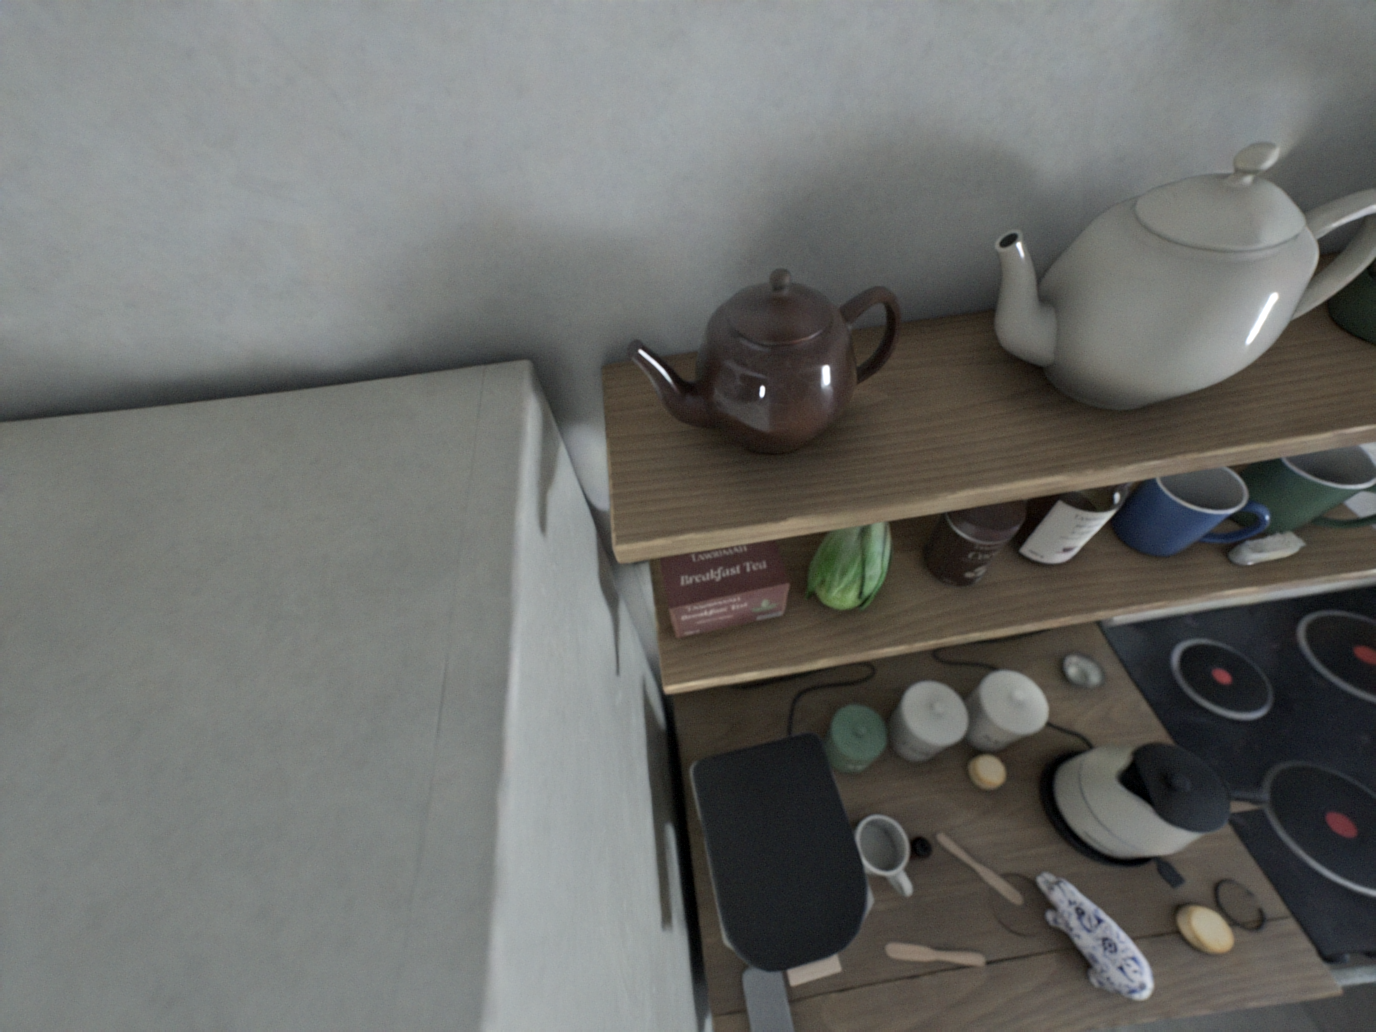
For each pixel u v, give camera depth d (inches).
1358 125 16.74
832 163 14.91
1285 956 33.98
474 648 11.58
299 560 13.15
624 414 17.27
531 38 12.00
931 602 25.21
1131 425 15.88
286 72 11.93
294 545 13.42
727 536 14.67
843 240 16.71
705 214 15.45
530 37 11.98
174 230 13.95
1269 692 42.76
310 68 11.93
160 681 11.54
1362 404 15.83
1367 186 18.41
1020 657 45.08
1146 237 13.40
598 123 13.36
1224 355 13.46
